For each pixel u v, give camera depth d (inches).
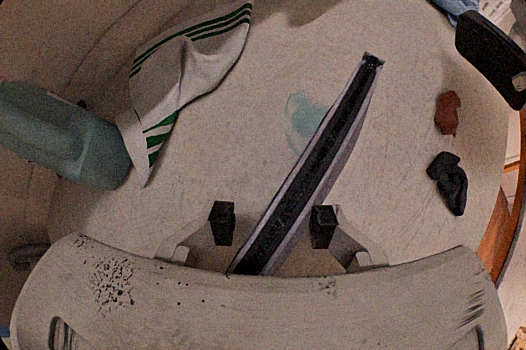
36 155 3.61
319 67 7.71
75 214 8.89
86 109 6.23
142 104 8.69
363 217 6.23
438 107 6.17
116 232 7.82
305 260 6.27
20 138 2.08
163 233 7.33
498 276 4.11
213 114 8.04
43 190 8.87
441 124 5.74
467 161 5.63
